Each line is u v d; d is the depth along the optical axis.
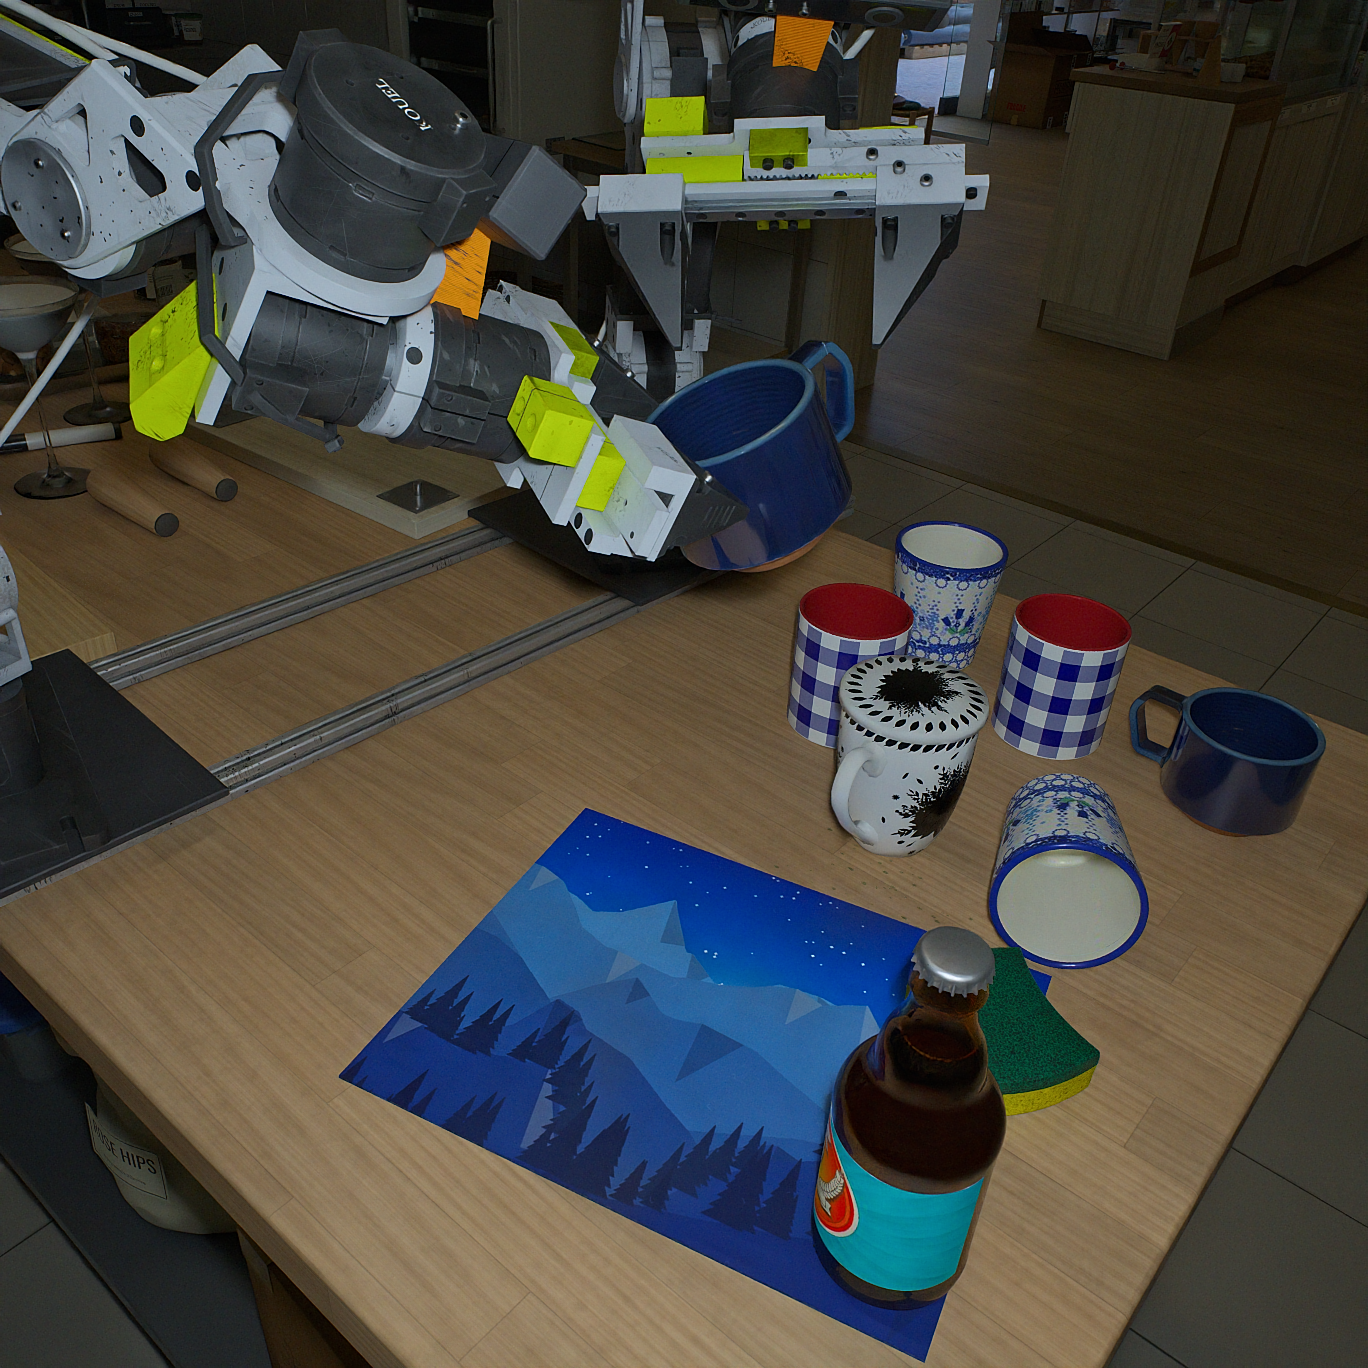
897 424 3.859
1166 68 4.520
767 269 3.609
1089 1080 0.646
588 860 0.780
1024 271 5.548
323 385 0.457
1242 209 4.551
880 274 0.602
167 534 1.118
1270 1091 1.741
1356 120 5.221
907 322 4.787
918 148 0.599
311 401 0.462
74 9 4.308
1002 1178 0.604
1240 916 0.772
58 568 1.062
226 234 0.415
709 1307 0.542
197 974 0.686
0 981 1.323
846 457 3.613
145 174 0.443
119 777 0.786
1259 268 5.152
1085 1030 0.687
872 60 3.179
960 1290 0.554
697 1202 0.582
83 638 0.935
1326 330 5.006
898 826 0.769
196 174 0.407
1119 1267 0.568
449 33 3.541
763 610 1.066
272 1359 1.109
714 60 0.863
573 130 3.455
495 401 0.490
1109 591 2.991
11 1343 1.357
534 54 3.251
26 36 0.500
